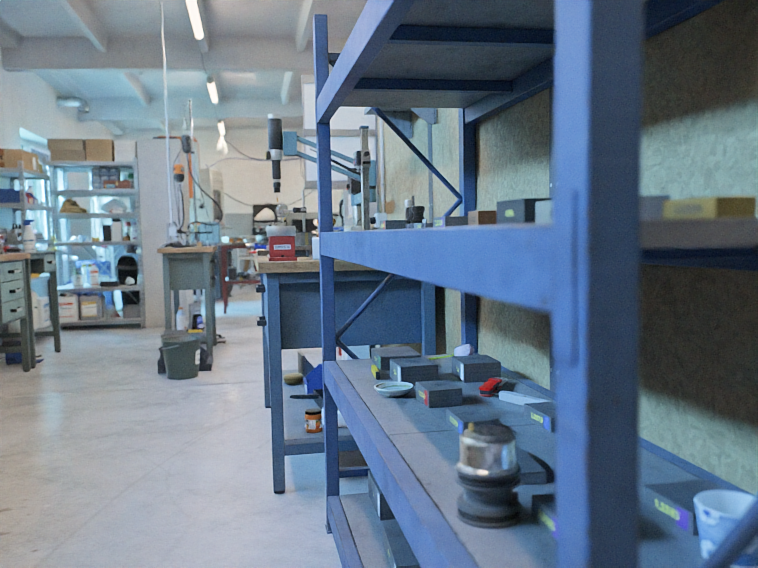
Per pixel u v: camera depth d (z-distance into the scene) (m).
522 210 1.028
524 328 1.896
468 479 0.946
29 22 6.500
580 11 0.467
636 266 0.476
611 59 0.462
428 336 2.635
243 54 7.315
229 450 3.111
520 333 1.925
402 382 1.745
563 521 0.519
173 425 3.544
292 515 2.379
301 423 2.779
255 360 5.322
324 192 2.156
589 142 0.464
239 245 8.514
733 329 1.082
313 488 2.625
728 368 1.097
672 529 0.927
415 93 1.961
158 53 7.162
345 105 2.122
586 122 0.464
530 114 1.809
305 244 2.958
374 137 3.941
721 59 1.090
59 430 3.506
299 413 2.934
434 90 1.784
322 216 2.160
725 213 0.621
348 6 6.449
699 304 1.160
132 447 3.191
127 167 7.585
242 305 9.521
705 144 1.133
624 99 0.466
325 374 2.155
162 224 7.330
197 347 4.710
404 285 2.650
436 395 1.577
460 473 0.954
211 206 11.814
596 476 0.481
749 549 0.809
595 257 0.470
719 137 1.099
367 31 1.244
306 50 7.429
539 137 1.759
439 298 2.731
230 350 5.811
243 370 4.939
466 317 2.269
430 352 2.641
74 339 6.647
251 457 3.006
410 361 1.877
